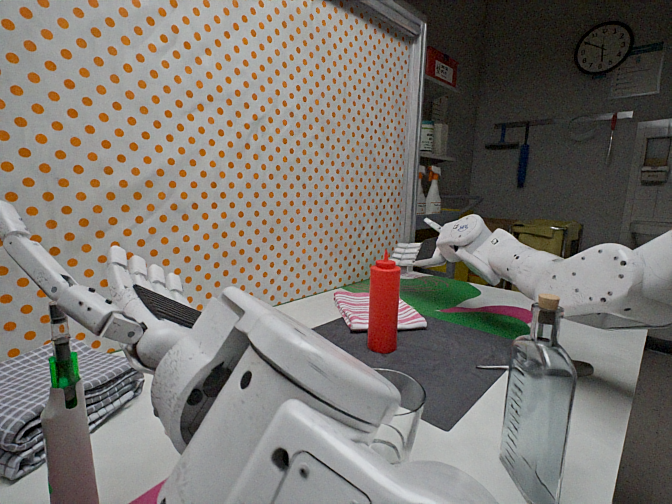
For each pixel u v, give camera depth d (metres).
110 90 0.606
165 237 0.704
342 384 0.148
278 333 0.159
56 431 0.283
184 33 0.680
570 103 2.539
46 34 0.538
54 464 0.286
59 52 0.552
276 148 0.867
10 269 0.544
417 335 0.767
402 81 1.203
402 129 1.241
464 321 0.856
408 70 1.220
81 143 0.586
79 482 0.299
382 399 0.156
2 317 0.544
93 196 0.608
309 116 0.929
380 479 0.111
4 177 0.525
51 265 0.226
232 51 0.754
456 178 2.874
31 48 0.528
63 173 0.575
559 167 2.627
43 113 0.547
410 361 0.653
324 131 0.975
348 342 0.725
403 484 0.111
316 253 1.015
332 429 0.125
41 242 0.566
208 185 0.754
